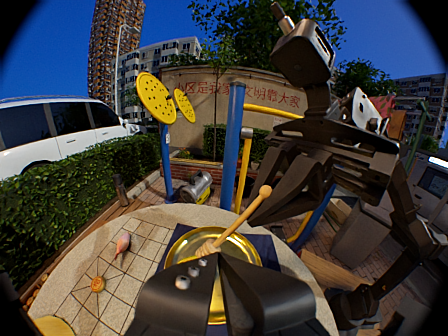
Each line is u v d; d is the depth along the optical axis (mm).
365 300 107
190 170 2031
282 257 279
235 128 537
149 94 650
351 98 80
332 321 99
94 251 193
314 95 83
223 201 713
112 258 202
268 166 109
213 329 126
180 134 2585
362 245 562
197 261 51
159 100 755
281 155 104
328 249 901
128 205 761
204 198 1537
